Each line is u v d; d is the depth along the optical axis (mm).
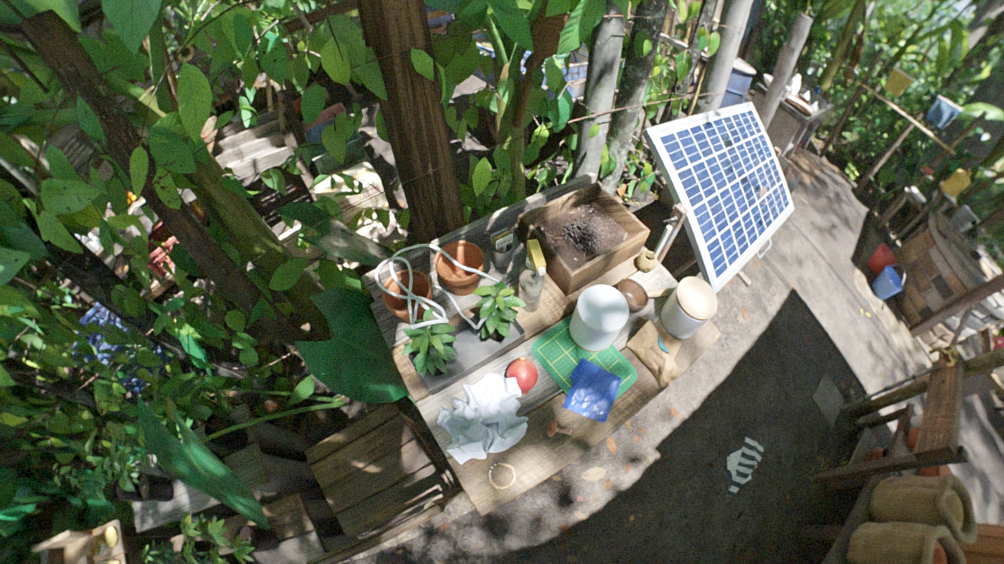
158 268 1609
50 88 247
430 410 756
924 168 1403
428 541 1168
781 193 1195
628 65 1103
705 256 985
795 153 2721
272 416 911
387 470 974
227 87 2304
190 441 484
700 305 739
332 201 1156
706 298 749
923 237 1279
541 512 1231
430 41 675
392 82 700
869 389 1245
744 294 1747
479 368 803
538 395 766
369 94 3305
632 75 1124
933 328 1186
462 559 1121
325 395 1544
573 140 1494
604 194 986
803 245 1950
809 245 1949
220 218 775
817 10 1980
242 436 836
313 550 815
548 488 1289
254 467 817
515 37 614
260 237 925
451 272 937
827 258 1872
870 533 537
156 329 639
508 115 1137
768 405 1359
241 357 979
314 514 985
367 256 972
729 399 1417
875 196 2331
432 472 972
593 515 1202
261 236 929
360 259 915
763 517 1032
